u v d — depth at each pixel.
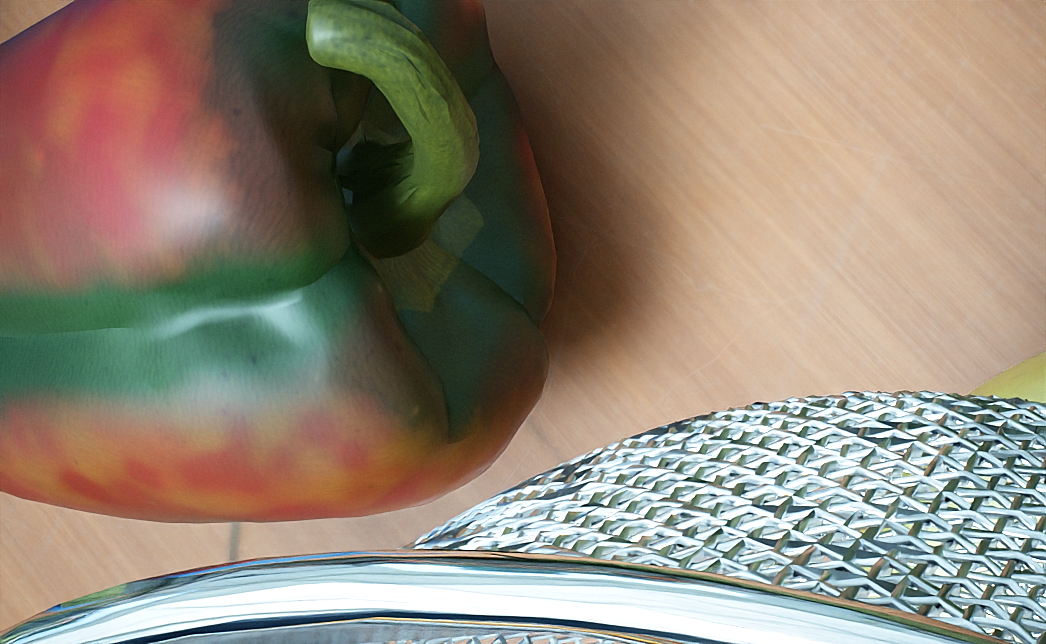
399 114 0.249
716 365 0.301
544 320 0.313
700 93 0.301
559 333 0.312
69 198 0.259
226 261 0.254
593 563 0.051
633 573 0.050
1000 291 0.283
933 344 0.287
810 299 0.295
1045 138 0.280
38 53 0.268
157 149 0.252
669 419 0.304
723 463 0.070
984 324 0.284
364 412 0.260
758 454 0.071
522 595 0.051
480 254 0.288
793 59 0.295
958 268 0.286
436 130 0.250
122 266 0.258
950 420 0.073
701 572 0.050
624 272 0.307
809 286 0.295
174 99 0.252
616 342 0.308
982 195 0.284
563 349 0.311
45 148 0.260
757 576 0.059
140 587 0.059
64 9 0.275
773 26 0.296
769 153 0.297
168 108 0.252
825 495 0.066
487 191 0.291
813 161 0.294
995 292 0.283
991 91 0.283
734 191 0.299
